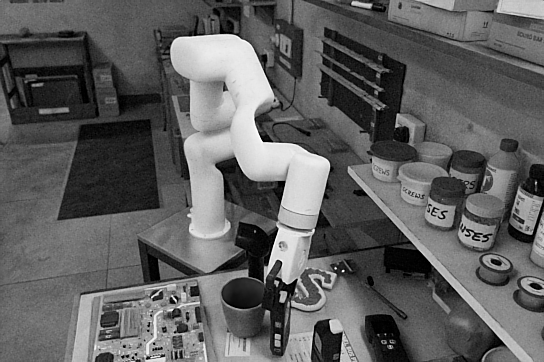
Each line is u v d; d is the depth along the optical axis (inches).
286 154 35.16
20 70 179.41
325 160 33.93
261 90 37.16
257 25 119.61
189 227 56.18
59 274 97.35
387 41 56.90
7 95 169.48
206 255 51.91
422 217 38.98
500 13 27.55
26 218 116.57
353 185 60.54
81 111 178.71
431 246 35.30
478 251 34.77
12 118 173.45
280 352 37.96
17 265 99.92
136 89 194.74
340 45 68.16
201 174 51.16
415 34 35.41
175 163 138.18
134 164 144.45
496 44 29.44
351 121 69.87
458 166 46.19
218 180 52.37
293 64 88.36
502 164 38.27
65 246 106.16
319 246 70.86
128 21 182.34
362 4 46.65
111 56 186.50
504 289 31.00
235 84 37.77
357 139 68.52
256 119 86.94
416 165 42.09
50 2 172.81
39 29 175.85
